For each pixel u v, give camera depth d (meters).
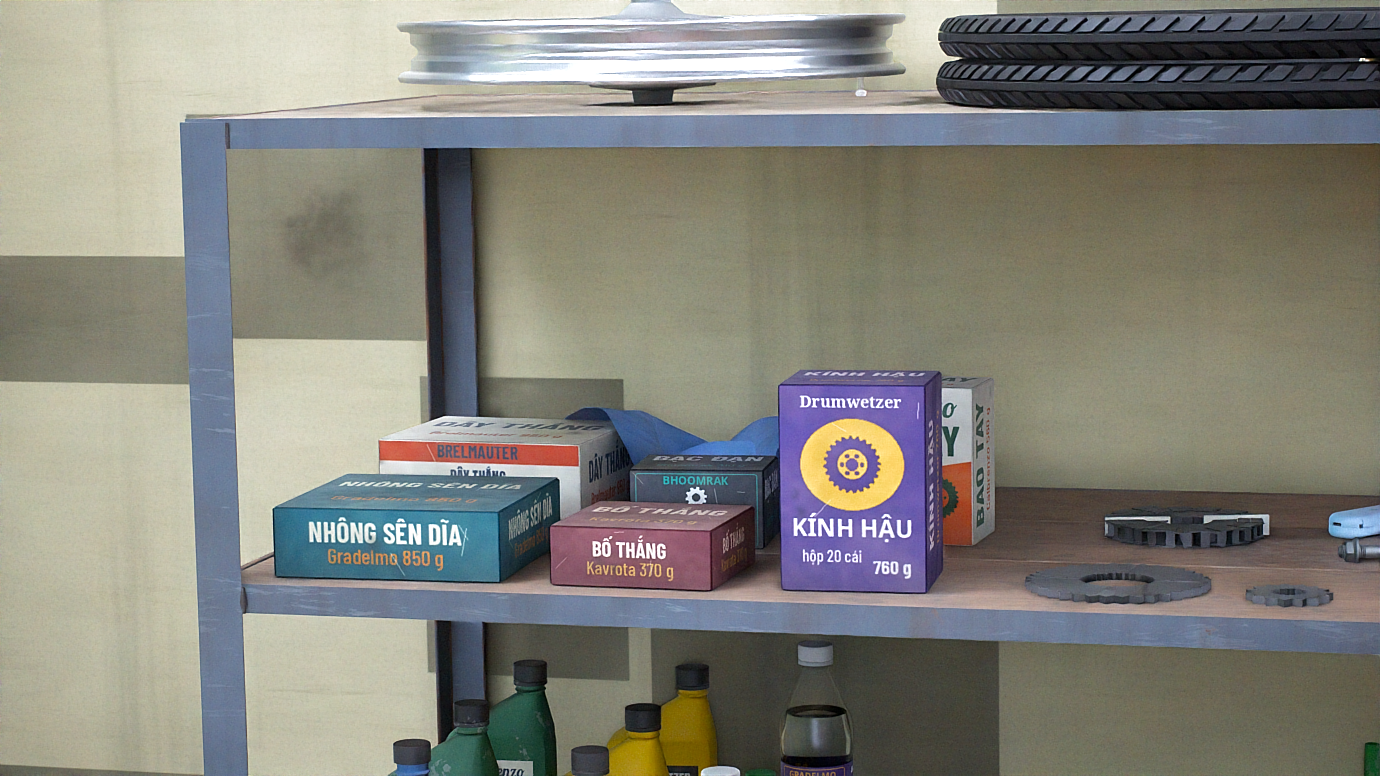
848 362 3.109
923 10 3.046
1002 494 3.018
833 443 2.523
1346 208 2.964
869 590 2.532
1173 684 3.064
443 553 2.609
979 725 3.120
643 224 3.147
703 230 3.131
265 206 3.251
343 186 3.226
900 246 3.081
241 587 2.611
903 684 3.135
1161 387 3.031
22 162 3.317
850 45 2.663
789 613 2.492
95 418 3.332
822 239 3.101
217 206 2.573
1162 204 3.009
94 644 3.365
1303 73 2.339
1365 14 2.332
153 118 3.271
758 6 3.088
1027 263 3.050
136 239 3.294
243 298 3.270
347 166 3.222
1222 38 2.350
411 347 3.228
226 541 2.609
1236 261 2.997
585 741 3.232
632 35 2.566
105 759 3.379
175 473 3.315
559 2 3.141
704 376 3.150
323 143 2.546
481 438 2.890
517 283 3.189
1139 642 2.421
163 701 3.352
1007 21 2.485
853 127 2.430
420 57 2.721
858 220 3.089
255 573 2.669
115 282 3.306
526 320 3.192
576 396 3.188
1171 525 2.740
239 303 3.272
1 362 3.352
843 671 3.150
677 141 2.468
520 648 3.238
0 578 3.385
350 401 3.253
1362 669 3.014
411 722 3.280
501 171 3.179
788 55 2.604
